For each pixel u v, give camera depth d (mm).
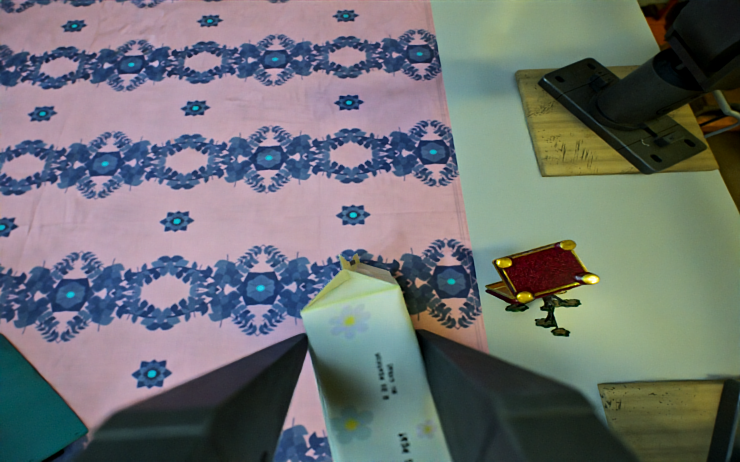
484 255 226
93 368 204
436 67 284
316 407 195
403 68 285
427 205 239
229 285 221
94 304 218
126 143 262
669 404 186
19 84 285
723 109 242
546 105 260
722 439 175
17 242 234
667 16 1196
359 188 245
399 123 265
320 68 286
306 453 187
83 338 210
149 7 316
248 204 242
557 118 255
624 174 246
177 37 302
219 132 264
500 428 52
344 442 107
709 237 228
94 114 272
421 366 115
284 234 233
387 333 116
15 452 160
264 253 228
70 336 211
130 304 217
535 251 170
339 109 270
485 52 291
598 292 216
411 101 272
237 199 243
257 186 247
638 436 181
